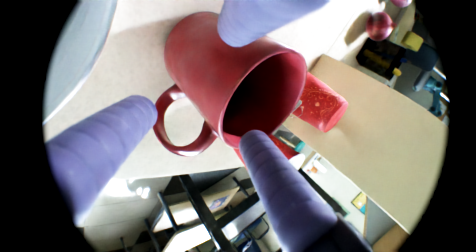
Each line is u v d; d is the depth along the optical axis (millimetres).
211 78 103
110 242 1460
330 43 327
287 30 233
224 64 99
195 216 1903
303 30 254
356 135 277
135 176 215
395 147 242
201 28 125
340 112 219
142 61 144
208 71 105
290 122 347
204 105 111
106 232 1343
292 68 139
